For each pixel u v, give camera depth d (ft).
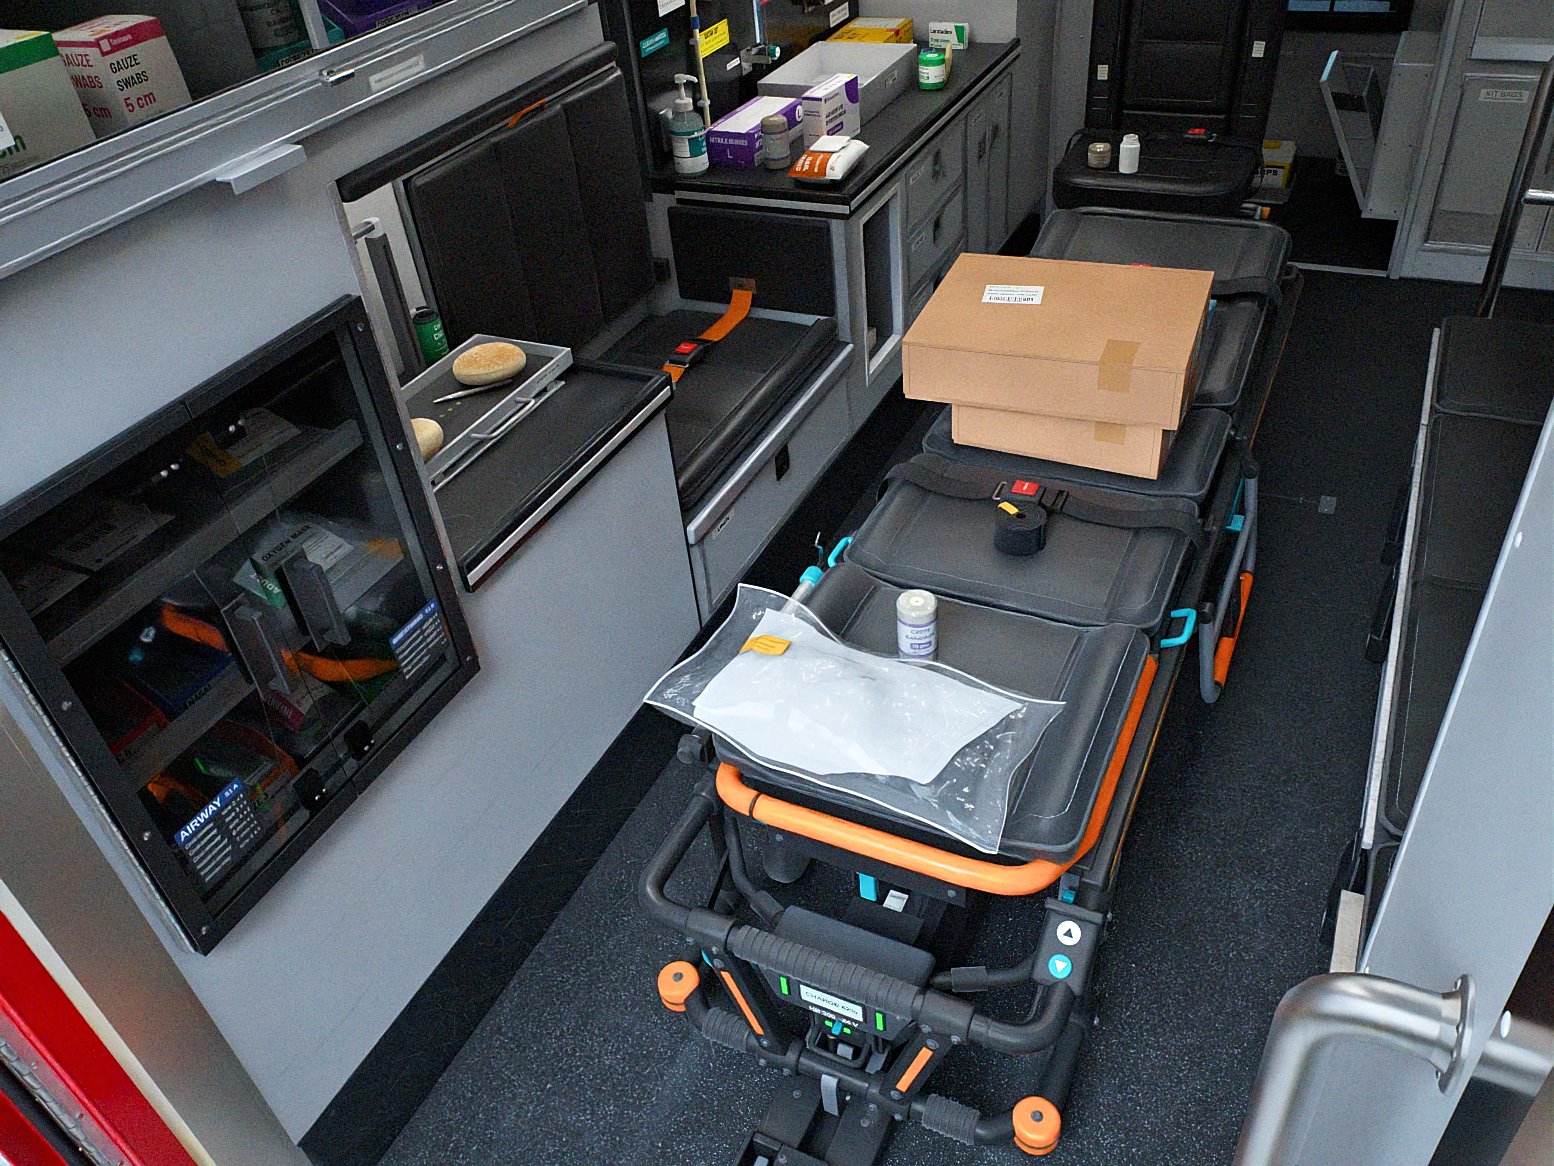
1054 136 12.059
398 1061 5.437
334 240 4.129
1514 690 2.250
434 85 4.400
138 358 3.557
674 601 6.891
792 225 8.068
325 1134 5.079
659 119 8.358
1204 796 6.707
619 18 7.818
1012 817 4.842
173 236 3.578
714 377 7.850
